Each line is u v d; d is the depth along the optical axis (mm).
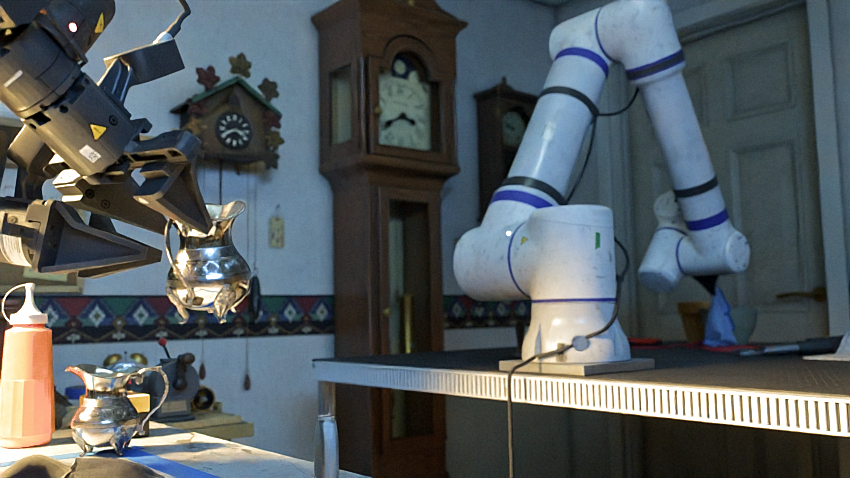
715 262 1799
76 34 553
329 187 2526
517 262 1469
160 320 2137
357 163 2333
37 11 512
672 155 1759
